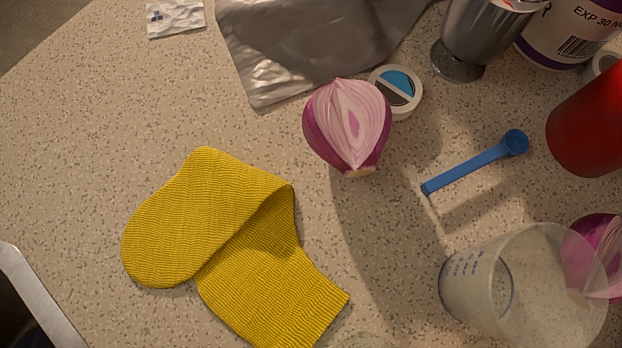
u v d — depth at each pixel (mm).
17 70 340
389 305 282
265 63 337
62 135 320
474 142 320
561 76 341
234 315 275
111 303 280
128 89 333
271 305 276
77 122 323
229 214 289
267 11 328
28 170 310
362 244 295
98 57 343
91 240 294
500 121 326
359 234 297
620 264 245
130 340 272
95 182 308
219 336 274
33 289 280
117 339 272
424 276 288
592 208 304
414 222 300
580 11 266
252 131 322
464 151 318
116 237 295
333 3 311
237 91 332
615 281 239
